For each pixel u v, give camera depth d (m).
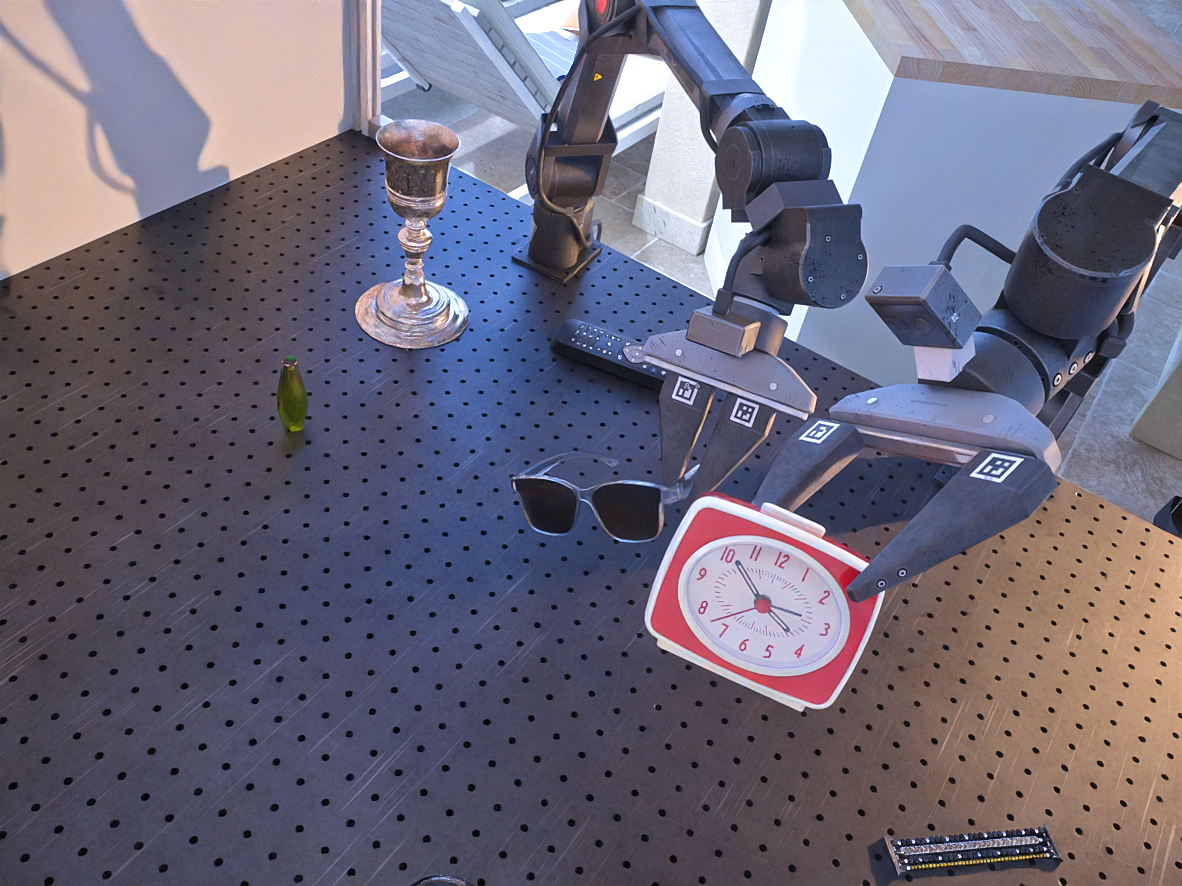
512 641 0.858
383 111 3.197
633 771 0.788
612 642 0.873
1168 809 0.835
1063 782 0.839
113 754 0.737
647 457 1.045
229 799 0.725
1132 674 0.933
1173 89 1.770
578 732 0.805
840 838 0.774
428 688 0.814
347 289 1.173
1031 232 0.503
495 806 0.755
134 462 0.938
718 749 0.813
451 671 0.828
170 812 0.713
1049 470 0.463
